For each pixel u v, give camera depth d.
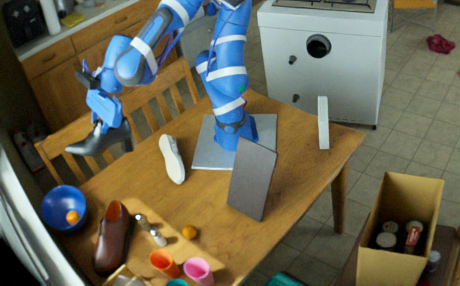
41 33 1.787
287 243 1.661
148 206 1.052
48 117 1.805
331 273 1.486
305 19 2.257
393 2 3.659
